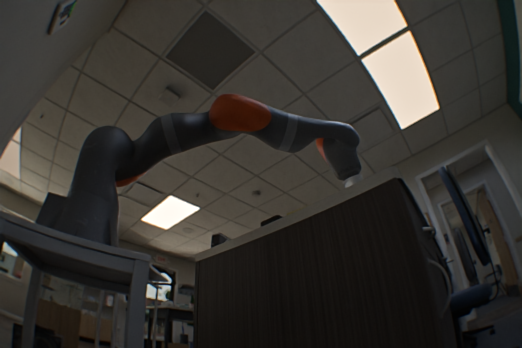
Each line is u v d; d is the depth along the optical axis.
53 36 0.666
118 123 2.389
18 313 2.460
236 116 0.712
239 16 1.634
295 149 0.823
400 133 2.752
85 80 1.886
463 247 1.523
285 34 1.782
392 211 0.442
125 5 1.404
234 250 0.714
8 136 0.714
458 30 1.578
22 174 2.891
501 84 1.985
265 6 1.576
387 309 0.366
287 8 1.594
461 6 1.372
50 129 2.284
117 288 0.650
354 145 0.800
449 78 2.044
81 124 2.316
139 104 2.229
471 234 0.713
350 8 1.577
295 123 0.791
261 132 0.765
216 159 2.996
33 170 2.848
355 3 1.537
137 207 3.844
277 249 0.605
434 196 3.780
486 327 1.206
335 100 2.353
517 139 1.993
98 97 2.076
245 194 3.660
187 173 3.184
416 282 0.352
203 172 3.187
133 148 0.734
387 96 2.302
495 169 3.050
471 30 1.540
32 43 0.524
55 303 1.605
